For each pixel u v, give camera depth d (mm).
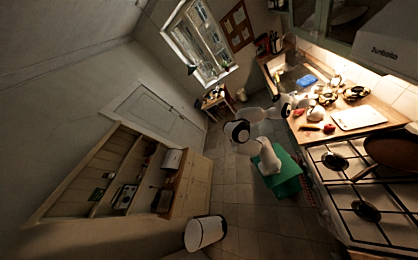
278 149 973
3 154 726
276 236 1171
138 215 1163
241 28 1814
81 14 922
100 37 1324
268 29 1810
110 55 1538
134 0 1314
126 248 1104
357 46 275
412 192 453
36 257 716
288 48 1611
